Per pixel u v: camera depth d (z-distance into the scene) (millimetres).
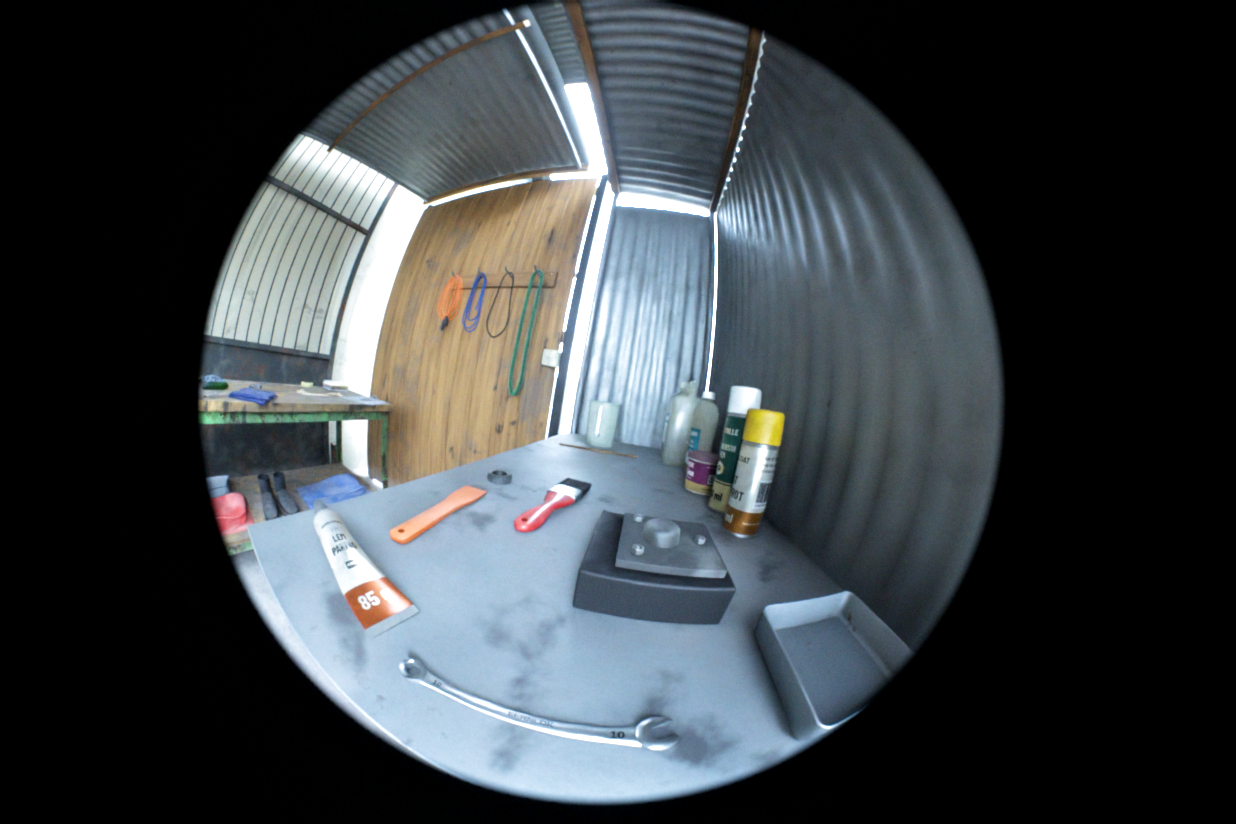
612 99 632
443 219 1564
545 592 186
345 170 726
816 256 358
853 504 225
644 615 163
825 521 280
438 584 154
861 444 235
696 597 157
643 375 1343
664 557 190
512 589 180
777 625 132
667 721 61
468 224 1512
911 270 125
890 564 119
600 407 930
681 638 141
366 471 1751
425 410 1508
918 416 137
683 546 211
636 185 1269
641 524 253
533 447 774
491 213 1482
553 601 176
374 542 165
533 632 135
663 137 827
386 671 51
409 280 1587
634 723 63
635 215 1373
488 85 526
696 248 1307
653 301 1342
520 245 1430
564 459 698
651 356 1339
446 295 1429
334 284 1144
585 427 1385
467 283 1455
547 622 149
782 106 249
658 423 1332
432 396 1504
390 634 81
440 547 206
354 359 1589
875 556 148
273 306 648
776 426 328
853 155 138
